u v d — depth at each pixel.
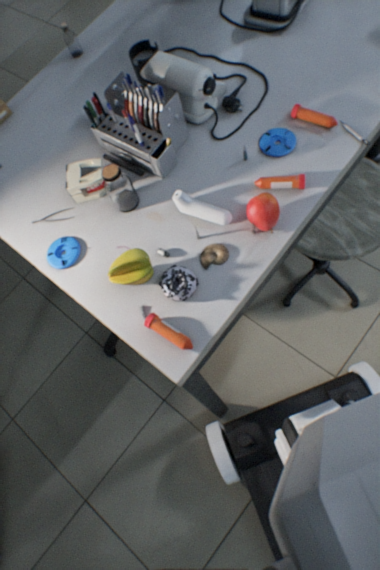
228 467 1.281
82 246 1.026
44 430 1.643
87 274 0.989
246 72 1.150
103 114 1.085
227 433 1.297
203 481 1.449
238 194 0.992
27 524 1.512
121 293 0.949
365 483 0.204
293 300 1.646
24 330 1.848
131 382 1.649
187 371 0.848
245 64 1.155
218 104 1.123
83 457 1.569
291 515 0.217
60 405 1.672
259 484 1.258
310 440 0.250
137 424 1.577
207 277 0.920
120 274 0.917
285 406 1.312
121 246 1.001
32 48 2.701
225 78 1.152
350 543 0.193
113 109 1.079
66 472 1.559
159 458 1.511
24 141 1.226
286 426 0.874
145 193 1.051
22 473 1.592
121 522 1.450
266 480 1.258
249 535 1.354
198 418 1.540
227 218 0.951
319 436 0.245
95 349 1.739
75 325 1.804
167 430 1.545
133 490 1.485
